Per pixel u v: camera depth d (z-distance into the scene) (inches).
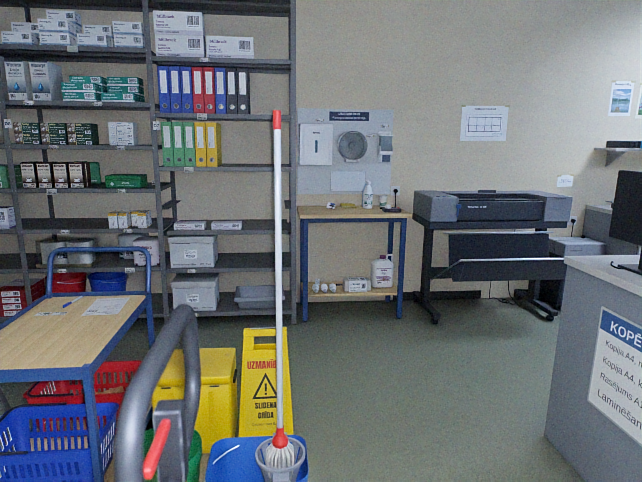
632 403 67.27
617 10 150.41
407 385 107.99
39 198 145.94
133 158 146.01
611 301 71.51
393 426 92.44
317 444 86.73
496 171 158.63
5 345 64.24
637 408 66.34
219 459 72.26
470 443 87.50
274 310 141.72
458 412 97.46
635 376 66.65
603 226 155.49
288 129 148.67
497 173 158.83
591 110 157.08
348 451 84.88
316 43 143.66
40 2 132.33
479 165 157.56
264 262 144.07
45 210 146.94
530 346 129.30
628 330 67.89
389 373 113.46
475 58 149.41
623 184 75.93
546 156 159.18
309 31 142.67
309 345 128.41
